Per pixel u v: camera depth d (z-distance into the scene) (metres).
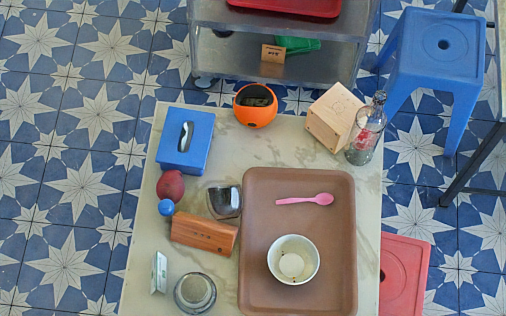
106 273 2.446
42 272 2.445
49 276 2.439
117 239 2.497
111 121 2.689
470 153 2.653
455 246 2.503
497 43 1.986
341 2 2.366
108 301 2.406
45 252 2.474
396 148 2.658
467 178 2.322
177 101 2.729
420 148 2.659
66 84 2.753
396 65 2.323
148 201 1.765
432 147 2.662
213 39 2.668
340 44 2.666
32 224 2.516
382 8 2.922
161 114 1.866
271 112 1.781
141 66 2.791
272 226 1.740
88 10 2.898
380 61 2.759
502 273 2.464
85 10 2.898
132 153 2.635
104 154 2.632
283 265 1.688
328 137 1.785
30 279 2.434
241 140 1.838
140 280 1.682
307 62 2.631
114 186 2.580
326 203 1.759
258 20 2.332
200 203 1.764
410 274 1.997
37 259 2.463
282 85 2.764
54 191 2.569
